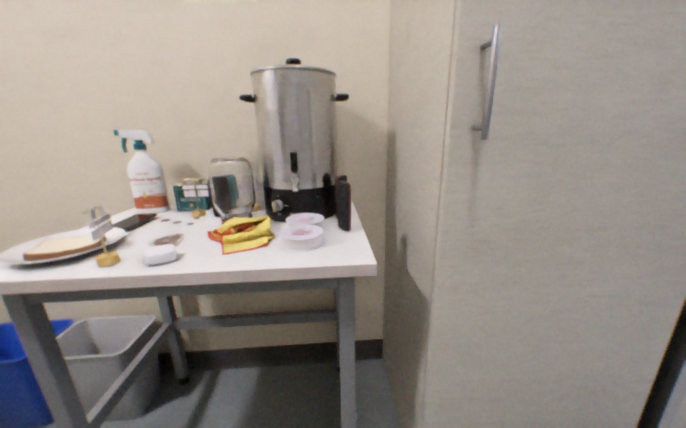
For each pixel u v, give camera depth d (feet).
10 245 3.276
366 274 1.759
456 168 1.698
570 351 2.182
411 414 2.651
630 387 2.343
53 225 3.245
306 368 3.958
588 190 1.801
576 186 1.787
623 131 1.705
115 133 2.724
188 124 3.037
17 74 2.794
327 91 2.378
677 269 2.029
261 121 2.397
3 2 2.623
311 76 2.243
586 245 1.918
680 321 2.279
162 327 3.373
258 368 3.972
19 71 2.788
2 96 2.840
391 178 3.119
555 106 1.633
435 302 1.964
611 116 1.673
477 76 1.556
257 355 3.951
